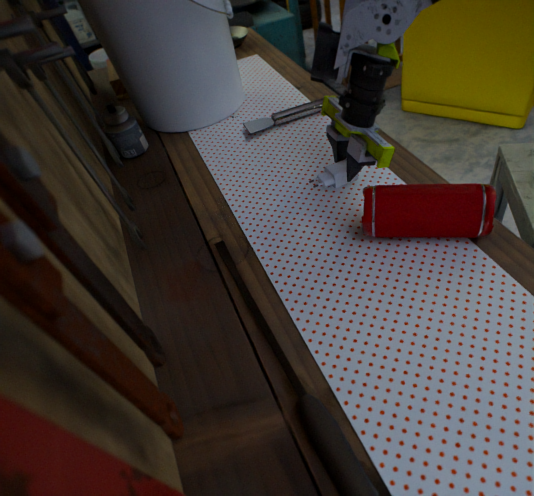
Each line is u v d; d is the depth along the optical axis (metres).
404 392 0.450
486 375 0.453
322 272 0.579
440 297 0.529
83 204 0.525
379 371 0.470
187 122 0.878
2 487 0.127
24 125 0.440
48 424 0.164
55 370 0.270
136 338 0.373
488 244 0.584
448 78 2.389
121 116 0.795
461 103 2.456
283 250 0.617
